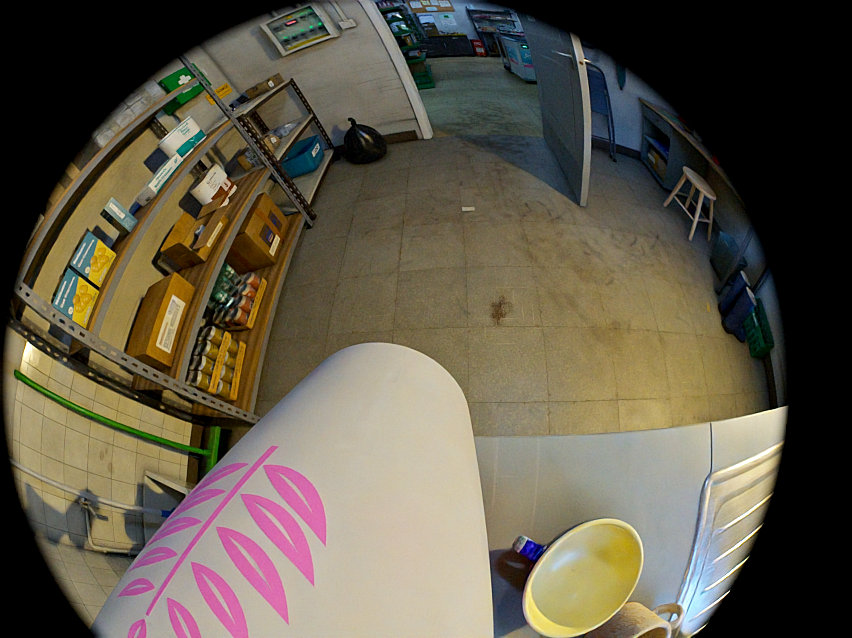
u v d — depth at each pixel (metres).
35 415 0.427
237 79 1.020
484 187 1.495
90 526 0.632
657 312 1.027
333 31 0.709
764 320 0.557
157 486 1.095
